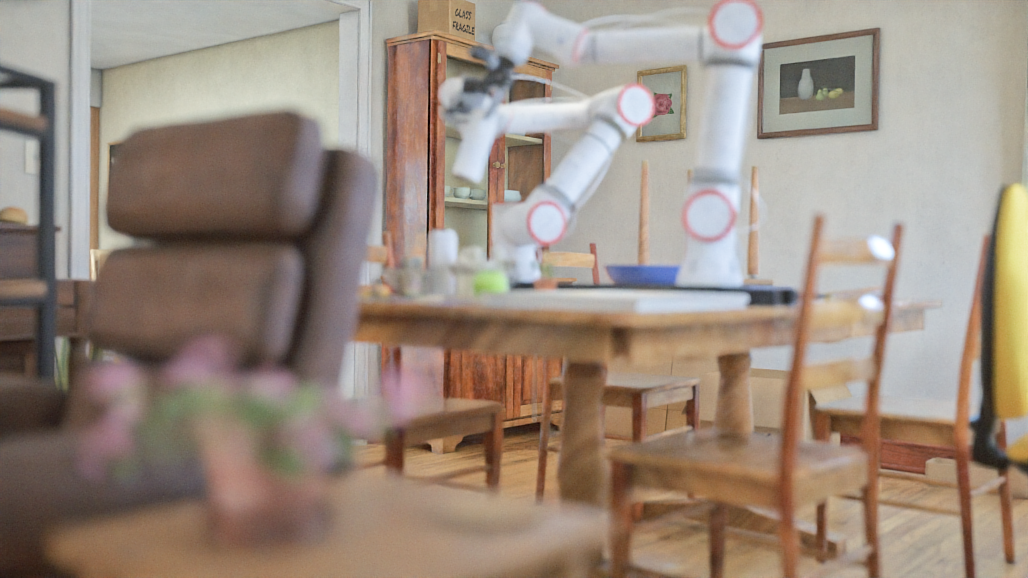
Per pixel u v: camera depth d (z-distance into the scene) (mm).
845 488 2111
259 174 1423
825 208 4572
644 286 2491
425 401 2911
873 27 4436
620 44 2440
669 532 3250
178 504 1060
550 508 1052
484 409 2808
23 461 967
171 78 7773
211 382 807
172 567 828
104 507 996
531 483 3971
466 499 1044
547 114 2836
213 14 6506
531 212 2639
